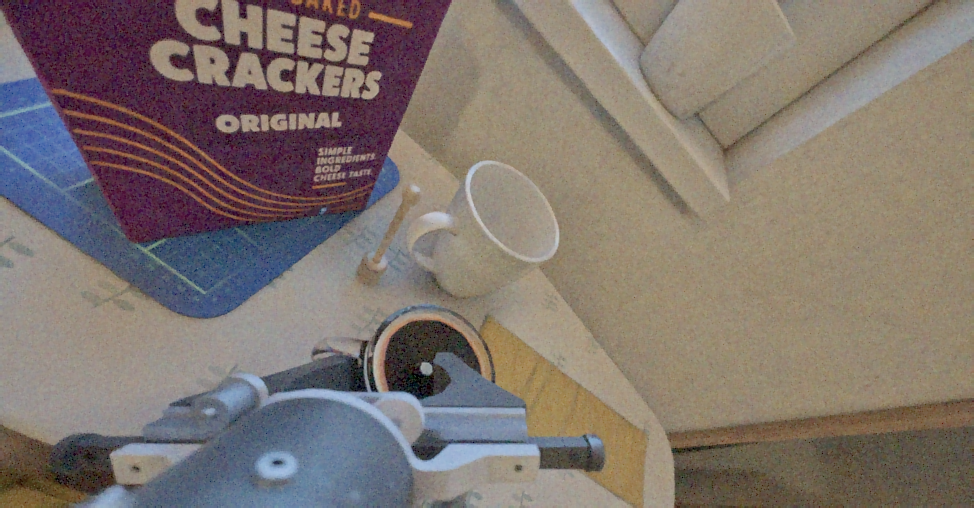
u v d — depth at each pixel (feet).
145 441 0.354
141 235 0.644
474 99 1.189
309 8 0.450
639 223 1.329
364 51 0.542
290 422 0.243
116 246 0.648
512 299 1.223
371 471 0.243
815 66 1.036
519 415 0.389
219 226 0.722
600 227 1.400
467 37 1.058
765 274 1.313
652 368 1.977
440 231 0.917
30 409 0.531
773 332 1.503
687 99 0.965
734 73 0.893
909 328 1.281
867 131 0.913
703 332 1.639
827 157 0.982
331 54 0.518
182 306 0.673
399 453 0.294
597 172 1.236
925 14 0.886
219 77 0.467
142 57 0.407
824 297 1.302
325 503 0.192
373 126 0.696
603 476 1.170
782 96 1.111
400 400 0.312
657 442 1.416
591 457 0.358
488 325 1.111
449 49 1.099
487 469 0.344
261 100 0.524
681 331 1.683
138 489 0.179
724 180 1.120
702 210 1.121
